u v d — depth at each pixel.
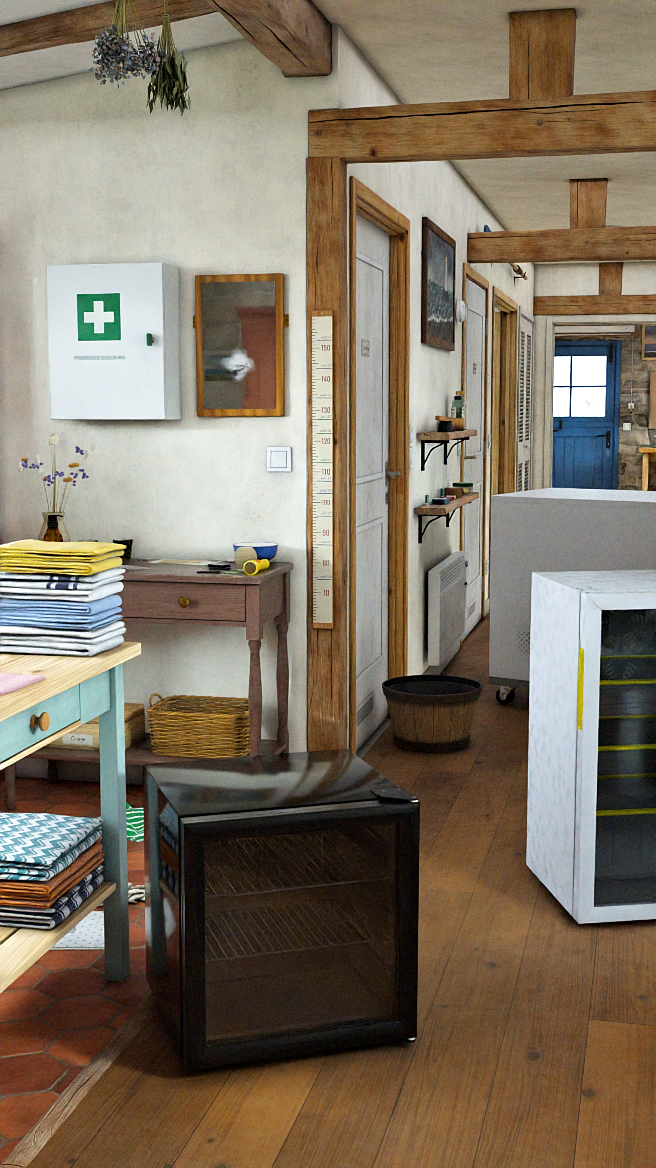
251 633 4.125
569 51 4.065
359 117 4.230
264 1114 2.505
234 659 4.565
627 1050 2.753
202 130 4.356
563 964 3.180
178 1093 2.582
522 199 7.767
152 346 4.322
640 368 14.842
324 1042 2.684
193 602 4.155
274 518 4.469
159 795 2.781
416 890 2.707
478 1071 2.667
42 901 2.759
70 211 4.493
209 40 4.253
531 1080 2.631
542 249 7.159
